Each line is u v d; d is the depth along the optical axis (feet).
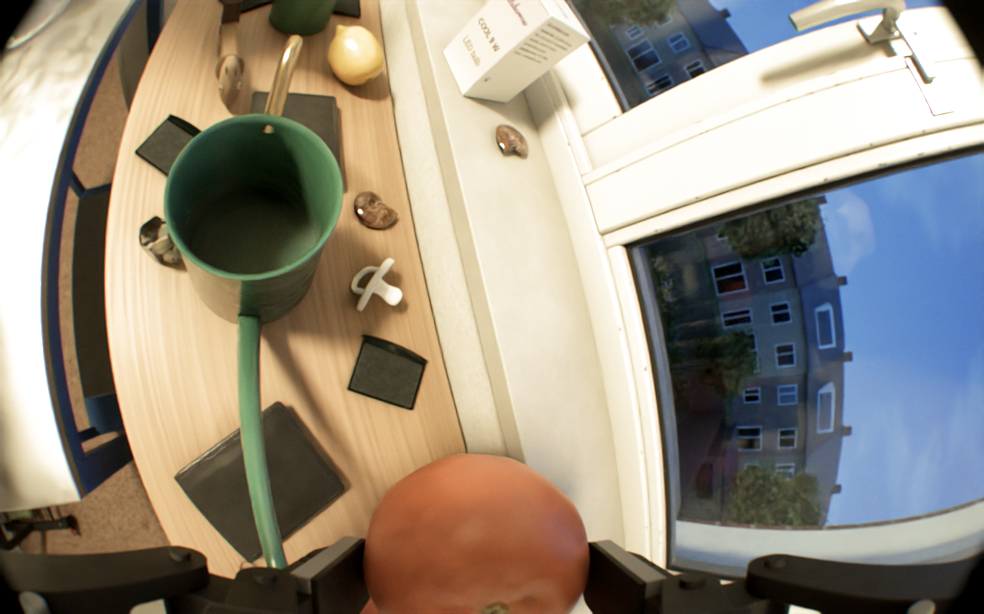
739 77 0.560
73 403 1.451
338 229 0.916
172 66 0.530
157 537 1.790
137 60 0.905
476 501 0.207
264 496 0.364
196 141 0.358
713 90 0.632
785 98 0.460
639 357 0.968
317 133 0.842
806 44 0.365
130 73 0.952
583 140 0.996
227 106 0.689
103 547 1.186
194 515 0.509
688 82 0.678
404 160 1.174
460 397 1.137
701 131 0.664
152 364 0.525
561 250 1.010
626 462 1.019
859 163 0.370
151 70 0.475
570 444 0.896
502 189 0.883
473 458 0.263
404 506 0.215
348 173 0.957
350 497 0.801
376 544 0.201
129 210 0.495
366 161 1.004
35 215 0.244
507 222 0.872
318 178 0.589
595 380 1.020
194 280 0.485
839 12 0.183
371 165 1.015
